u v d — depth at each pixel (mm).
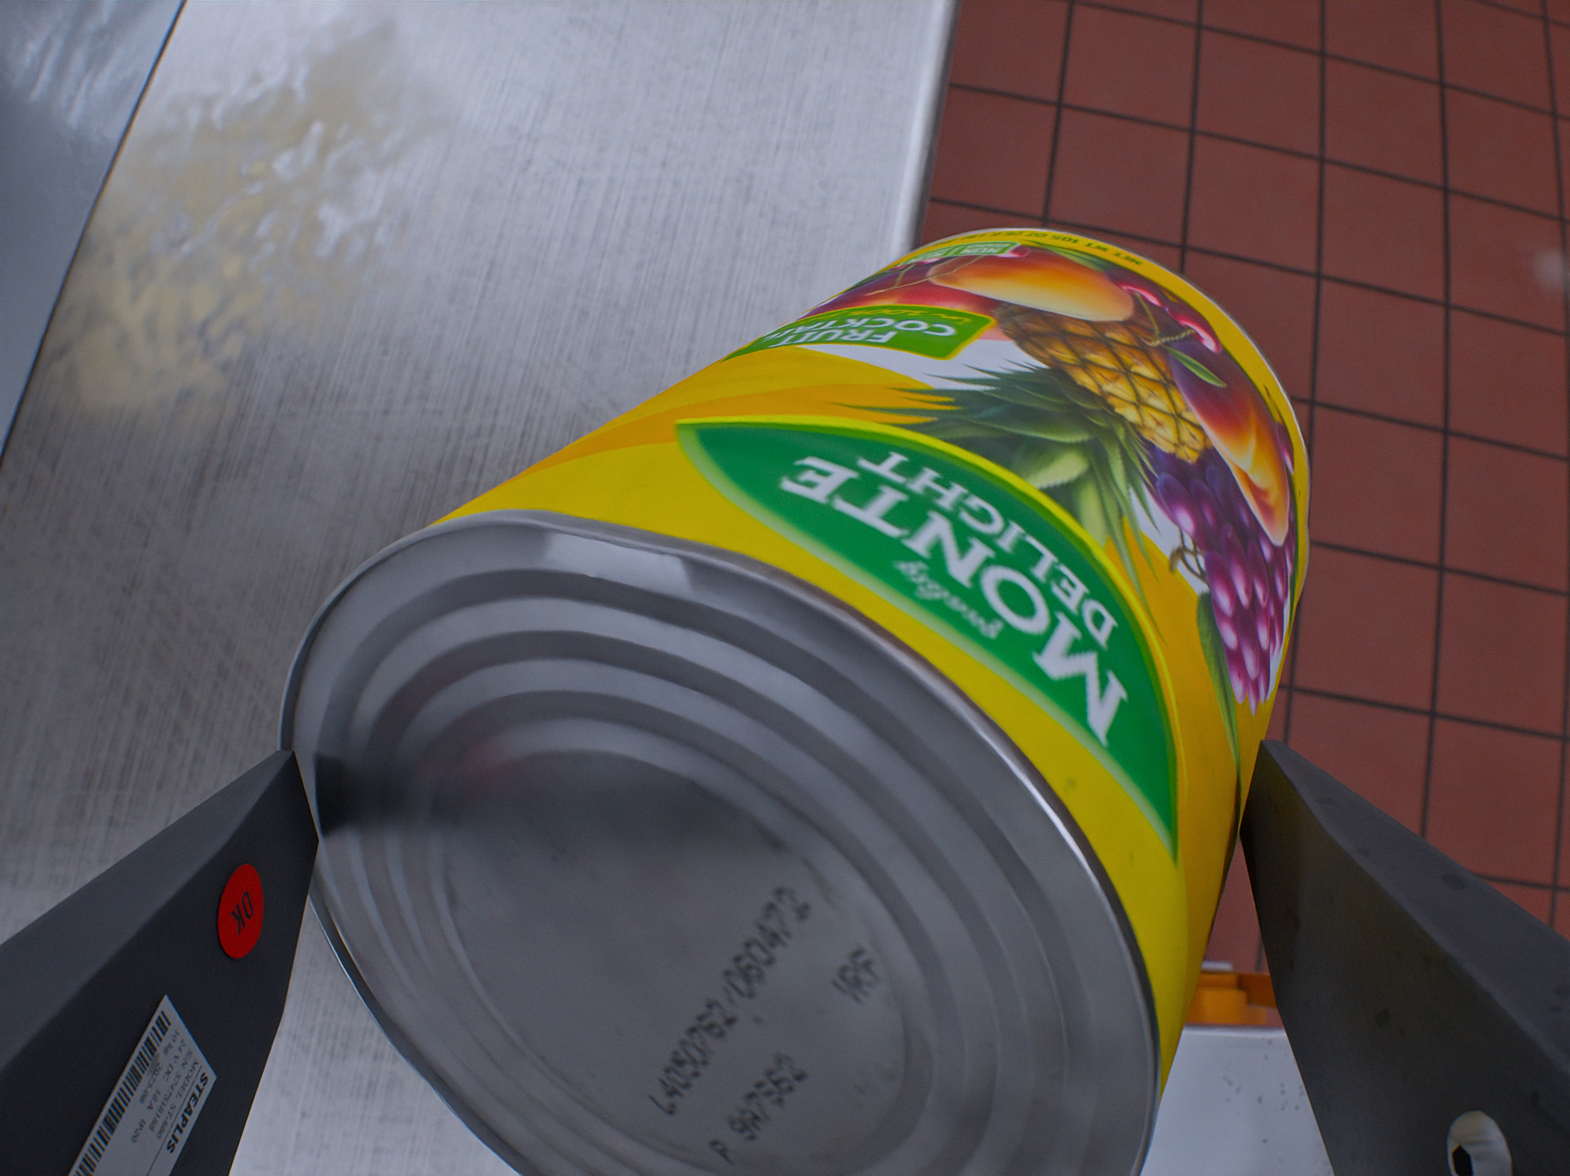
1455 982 73
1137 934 76
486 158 328
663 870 91
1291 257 1329
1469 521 1251
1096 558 94
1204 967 1057
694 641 81
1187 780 90
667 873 91
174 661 294
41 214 326
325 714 102
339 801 107
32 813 285
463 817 99
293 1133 267
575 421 309
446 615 91
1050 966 79
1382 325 1308
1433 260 1329
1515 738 1192
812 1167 98
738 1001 93
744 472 87
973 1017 84
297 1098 269
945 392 104
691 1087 100
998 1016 83
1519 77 1395
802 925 87
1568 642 1217
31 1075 68
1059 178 1355
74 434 310
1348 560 1242
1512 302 1316
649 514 82
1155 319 138
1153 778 85
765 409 98
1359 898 85
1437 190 1352
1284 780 97
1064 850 75
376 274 320
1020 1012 81
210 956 89
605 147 328
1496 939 75
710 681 82
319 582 299
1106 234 1337
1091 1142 83
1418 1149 77
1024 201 1348
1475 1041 71
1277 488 136
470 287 318
